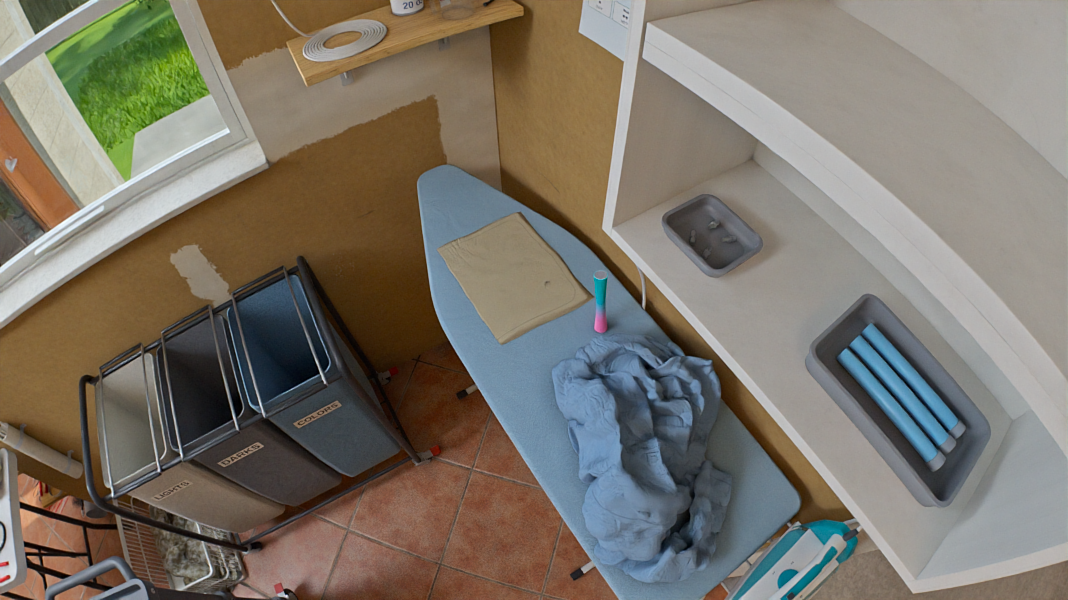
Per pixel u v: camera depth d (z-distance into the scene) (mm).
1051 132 253
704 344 923
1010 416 378
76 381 1004
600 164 959
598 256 1160
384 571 1461
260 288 1174
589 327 982
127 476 857
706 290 480
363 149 1129
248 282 1195
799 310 465
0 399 836
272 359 1344
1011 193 235
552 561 1493
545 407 885
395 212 1340
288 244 1194
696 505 735
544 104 1038
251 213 1060
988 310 195
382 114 1089
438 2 888
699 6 349
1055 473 228
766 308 467
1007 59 263
